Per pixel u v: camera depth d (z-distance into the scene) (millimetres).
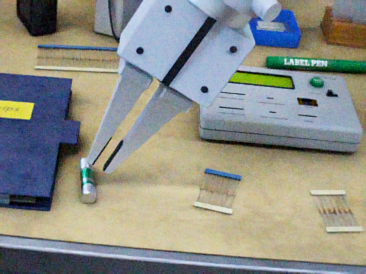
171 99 642
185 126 798
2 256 624
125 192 695
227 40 611
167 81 624
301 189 729
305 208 705
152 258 626
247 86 815
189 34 609
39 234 634
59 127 741
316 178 747
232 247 648
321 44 1003
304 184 736
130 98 647
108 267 629
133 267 629
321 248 659
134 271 632
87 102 816
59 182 696
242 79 829
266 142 775
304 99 809
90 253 623
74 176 706
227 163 751
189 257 632
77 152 738
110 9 920
